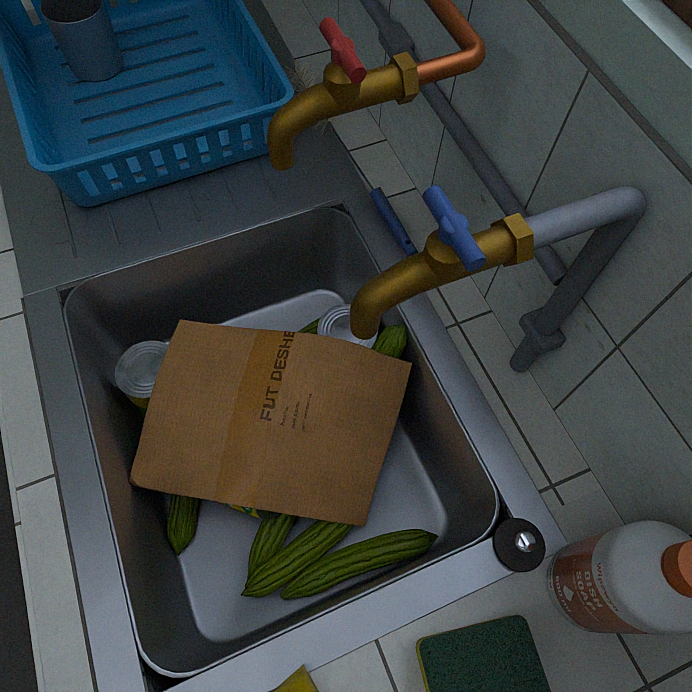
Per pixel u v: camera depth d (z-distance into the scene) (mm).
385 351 641
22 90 696
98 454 563
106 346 725
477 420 586
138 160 661
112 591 507
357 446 666
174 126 762
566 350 533
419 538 661
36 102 743
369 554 647
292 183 727
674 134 354
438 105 563
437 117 613
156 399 655
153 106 778
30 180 720
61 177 637
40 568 517
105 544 524
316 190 722
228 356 674
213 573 668
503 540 526
